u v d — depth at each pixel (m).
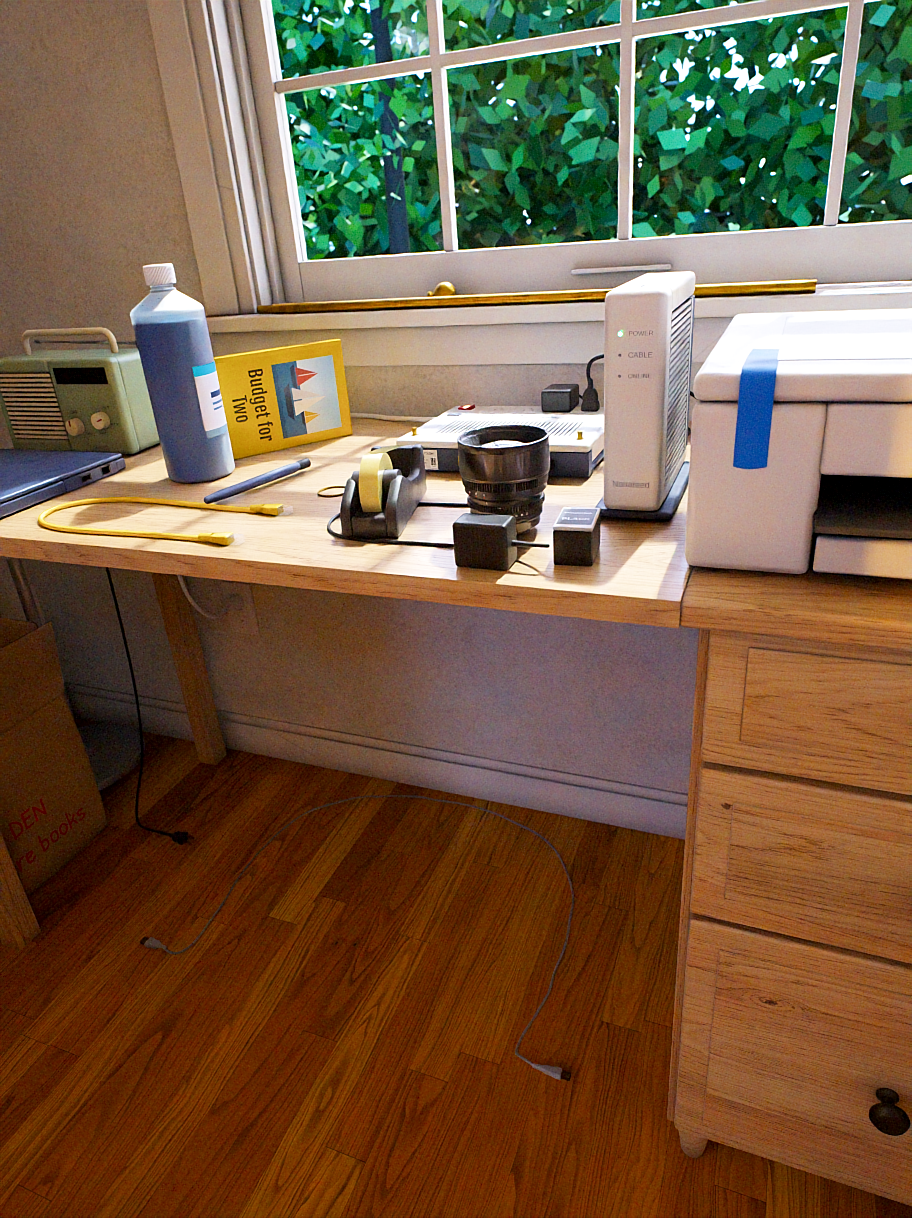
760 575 0.643
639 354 0.698
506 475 0.713
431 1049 1.114
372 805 1.595
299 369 1.114
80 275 1.426
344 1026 1.156
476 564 0.694
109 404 1.133
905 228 1.000
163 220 1.318
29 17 1.254
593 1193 0.936
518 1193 0.942
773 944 0.744
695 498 0.629
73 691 1.945
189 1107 1.065
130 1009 1.208
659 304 0.676
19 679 1.357
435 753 1.589
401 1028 1.147
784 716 0.639
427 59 1.124
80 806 1.523
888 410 0.553
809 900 0.705
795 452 0.586
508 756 1.532
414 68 1.135
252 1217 0.939
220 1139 1.024
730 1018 0.800
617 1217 0.912
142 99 1.242
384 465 0.797
